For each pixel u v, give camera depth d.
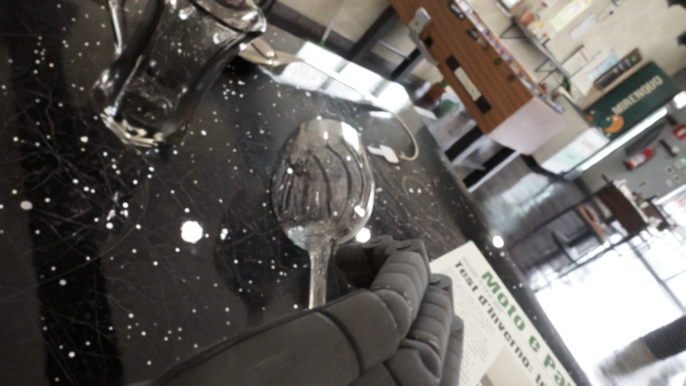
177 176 0.294
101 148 0.266
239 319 0.259
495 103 2.779
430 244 0.481
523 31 4.260
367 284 0.167
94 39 0.320
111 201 0.249
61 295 0.202
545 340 0.532
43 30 0.292
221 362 0.085
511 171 5.152
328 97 0.535
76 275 0.212
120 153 0.274
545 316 0.578
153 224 0.259
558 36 4.977
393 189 0.502
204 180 0.309
